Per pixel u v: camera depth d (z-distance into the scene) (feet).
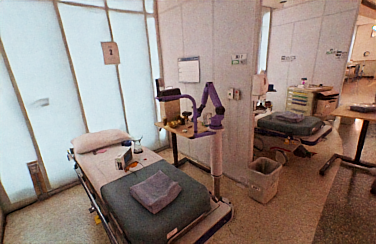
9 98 7.035
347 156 10.071
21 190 7.796
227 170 8.821
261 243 5.671
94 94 8.808
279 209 6.857
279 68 17.542
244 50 6.747
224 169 8.958
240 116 7.535
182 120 8.179
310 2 14.824
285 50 16.829
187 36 8.751
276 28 16.982
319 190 7.709
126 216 4.091
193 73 8.967
